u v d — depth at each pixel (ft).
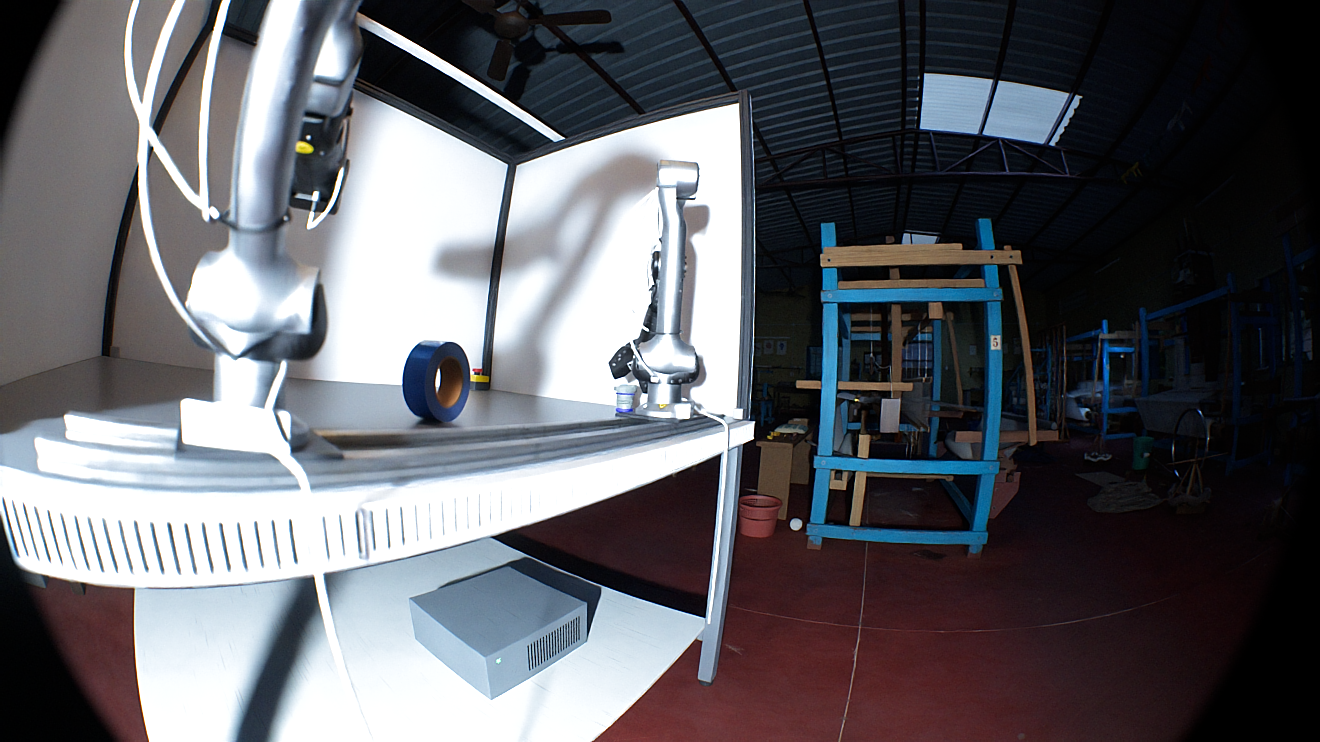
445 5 8.040
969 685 2.267
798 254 30.742
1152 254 10.817
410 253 4.267
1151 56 3.619
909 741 1.832
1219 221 4.606
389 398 2.733
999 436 5.353
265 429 0.596
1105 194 11.306
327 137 0.903
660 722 2.579
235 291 0.625
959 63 9.379
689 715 2.678
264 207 0.583
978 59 8.825
